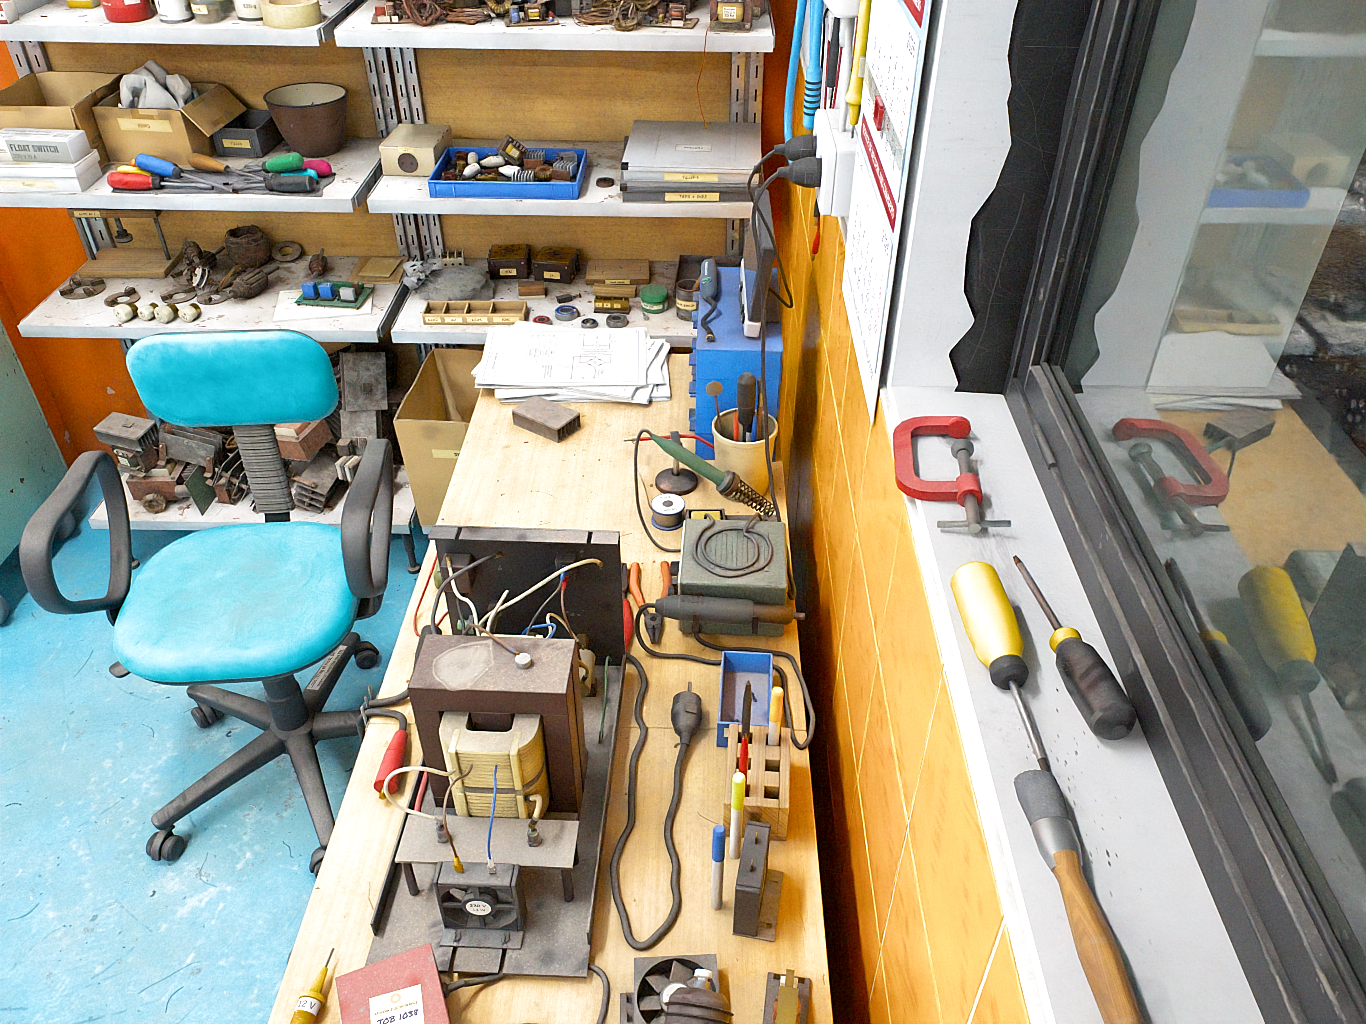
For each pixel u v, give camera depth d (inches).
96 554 107.84
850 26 48.25
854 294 49.42
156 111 85.03
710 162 81.96
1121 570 29.85
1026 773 26.10
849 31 48.38
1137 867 24.74
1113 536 30.62
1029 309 38.47
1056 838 24.54
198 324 90.09
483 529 46.93
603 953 40.82
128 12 75.47
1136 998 22.26
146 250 100.15
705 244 100.64
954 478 36.98
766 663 51.89
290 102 90.71
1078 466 33.43
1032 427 37.30
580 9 78.08
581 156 88.47
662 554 59.77
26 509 100.60
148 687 93.54
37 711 91.29
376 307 92.86
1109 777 26.79
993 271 38.36
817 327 66.58
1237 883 23.11
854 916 47.46
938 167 36.45
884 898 40.03
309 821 82.57
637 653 53.58
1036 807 25.30
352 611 73.03
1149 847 25.17
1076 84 33.71
